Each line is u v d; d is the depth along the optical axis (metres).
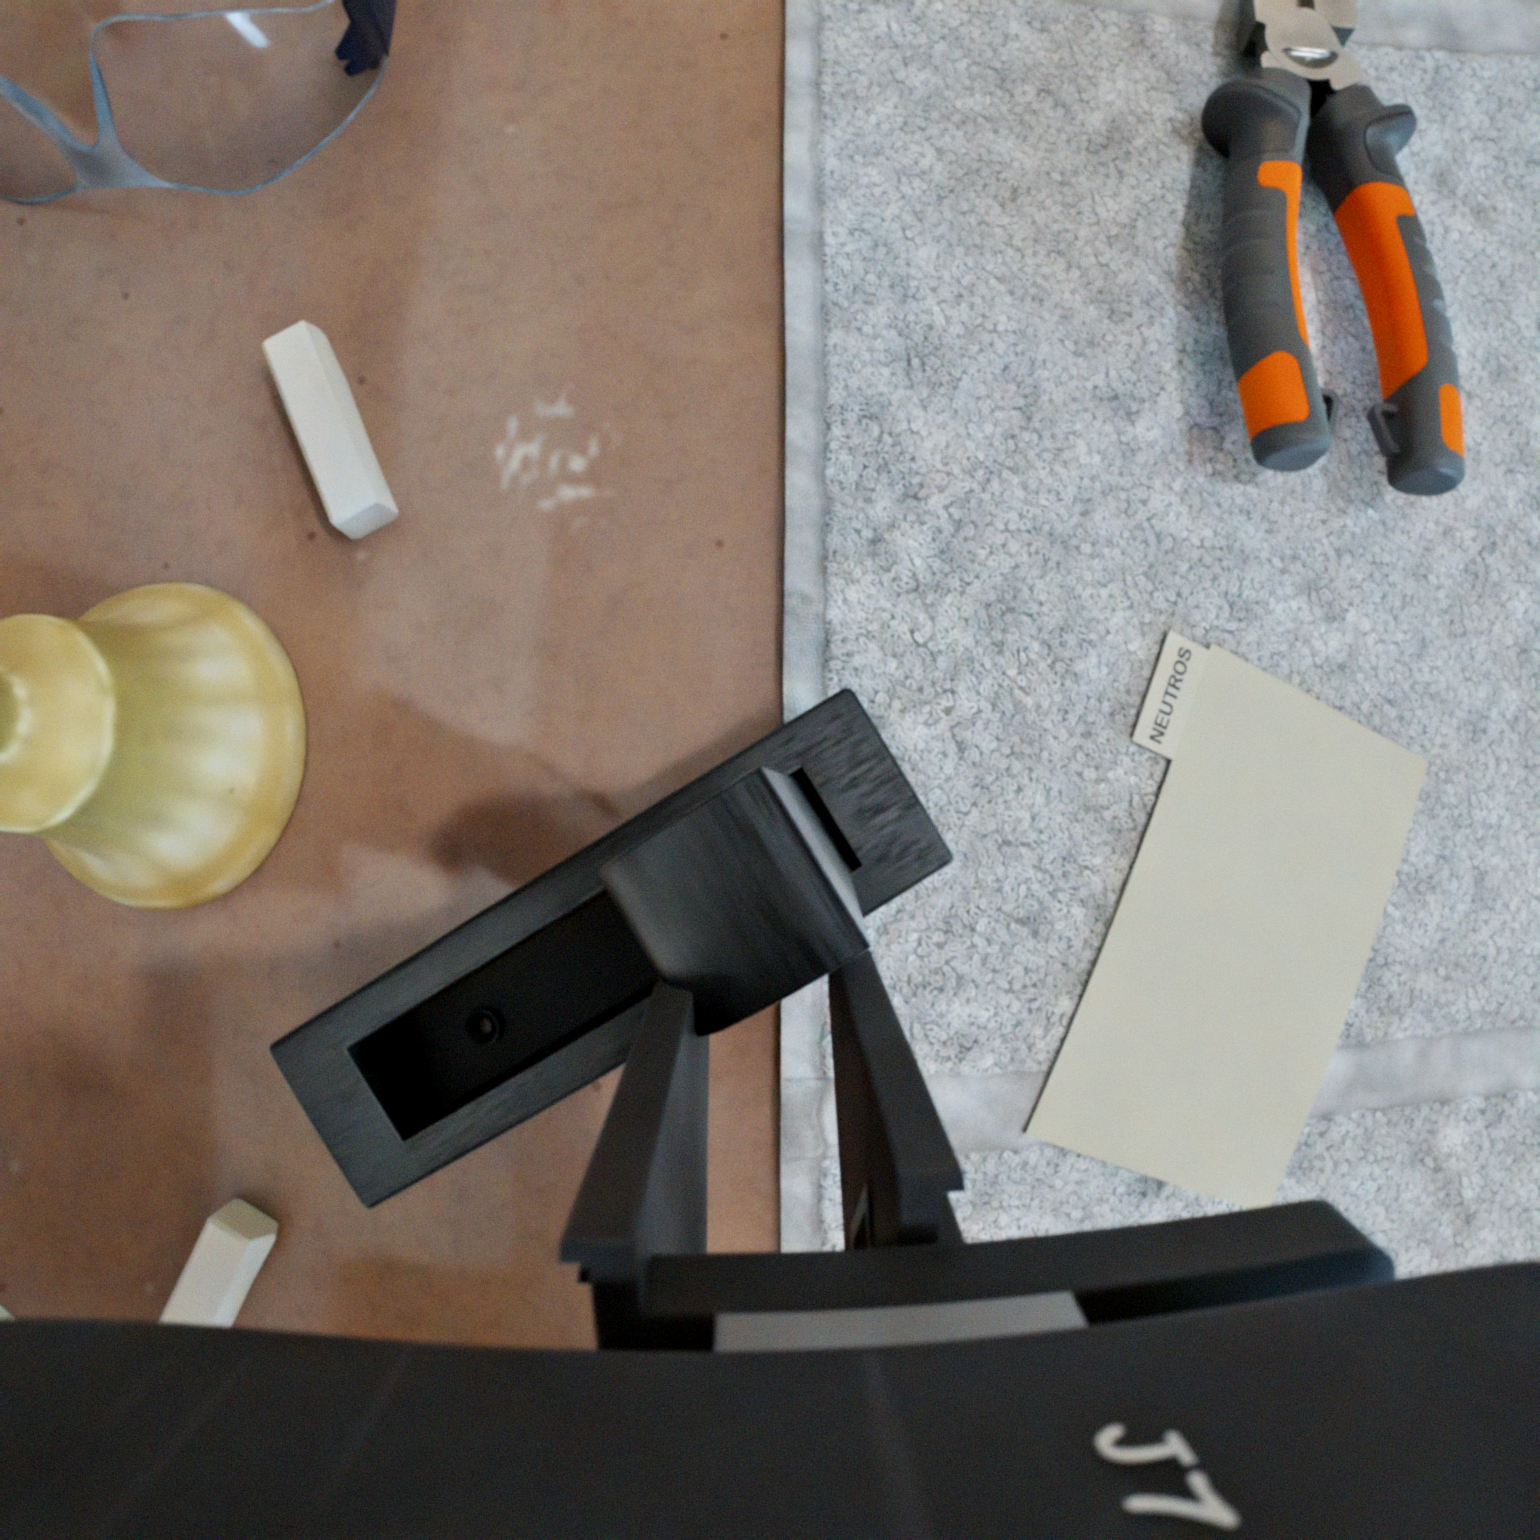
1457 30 0.242
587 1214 0.055
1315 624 0.228
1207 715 0.223
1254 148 0.213
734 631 0.221
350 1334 0.205
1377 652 0.229
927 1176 0.060
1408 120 0.214
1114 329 0.228
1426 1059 0.225
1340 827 0.224
